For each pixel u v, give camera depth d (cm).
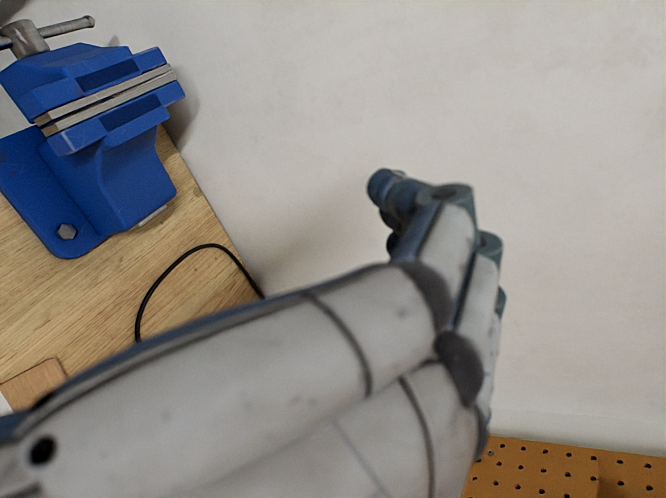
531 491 53.0
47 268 47.2
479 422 10.2
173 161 61.2
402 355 7.4
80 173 45.1
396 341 7.3
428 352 7.9
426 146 48.0
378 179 13.5
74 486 5.7
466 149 46.4
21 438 6.0
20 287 45.1
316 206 59.0
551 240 48.3
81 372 6.7
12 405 43.3
